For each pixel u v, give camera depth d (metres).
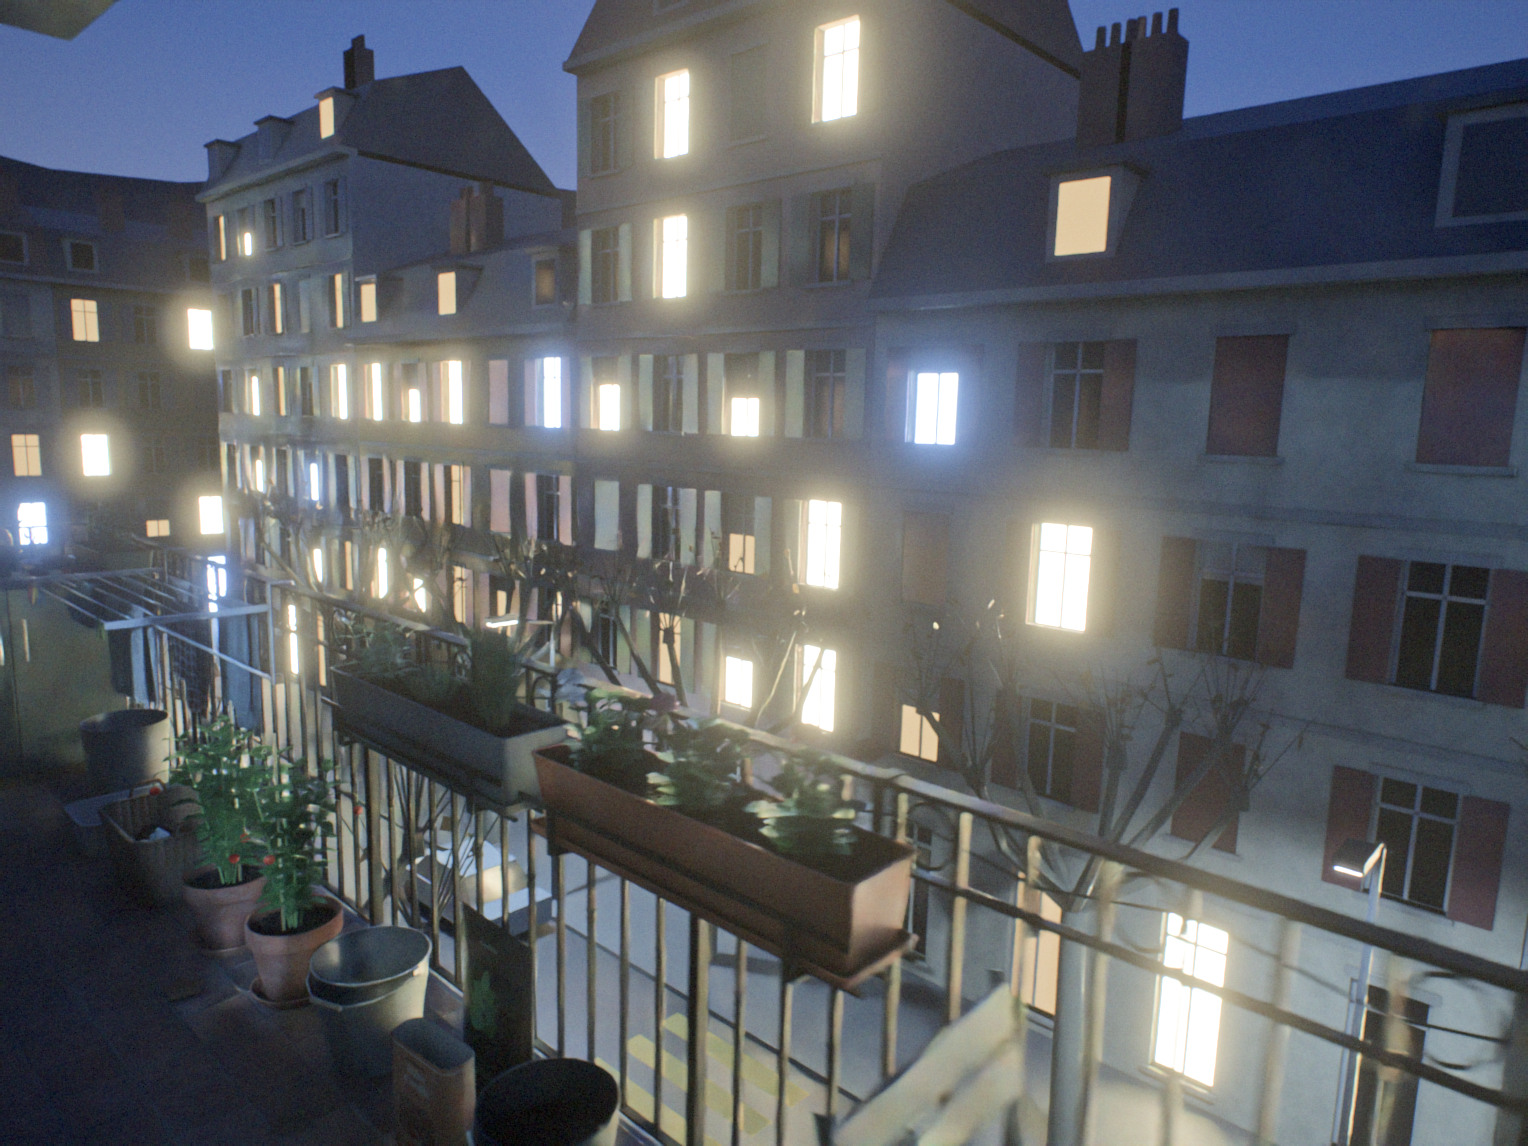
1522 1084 1.025
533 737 2.001
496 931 2.225
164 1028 2.540
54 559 4.267
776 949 1.481
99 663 4.208
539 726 2.097
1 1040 2.473
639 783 1.810
